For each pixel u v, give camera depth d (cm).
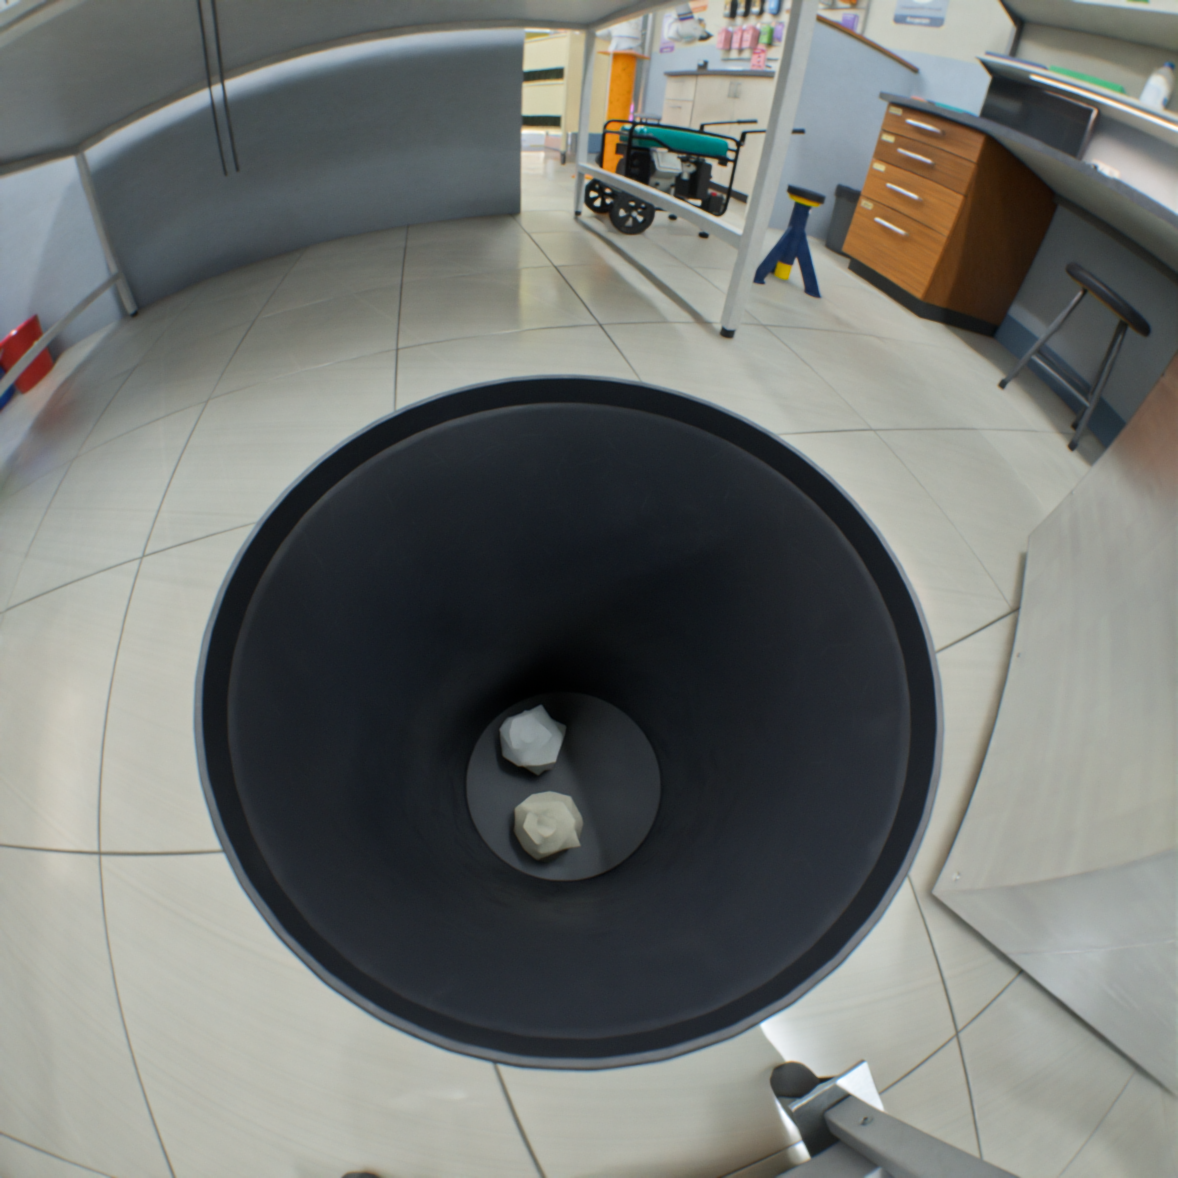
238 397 66.3
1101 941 14.1
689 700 30.4
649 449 19.9
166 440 59.7
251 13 24.9
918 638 12.2
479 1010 7.6
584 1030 7.3
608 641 33.3
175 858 28.1
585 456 20.8
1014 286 109.2
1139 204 28.6
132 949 21.4
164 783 31.7
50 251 63.1
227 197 94.9
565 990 9.7
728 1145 18.9
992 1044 20.3
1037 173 63.5
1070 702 27.3
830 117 118.4
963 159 70.4
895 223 107.8
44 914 18.7
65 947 17.9
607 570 27.1
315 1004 23.9
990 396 93.2
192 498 52.1
